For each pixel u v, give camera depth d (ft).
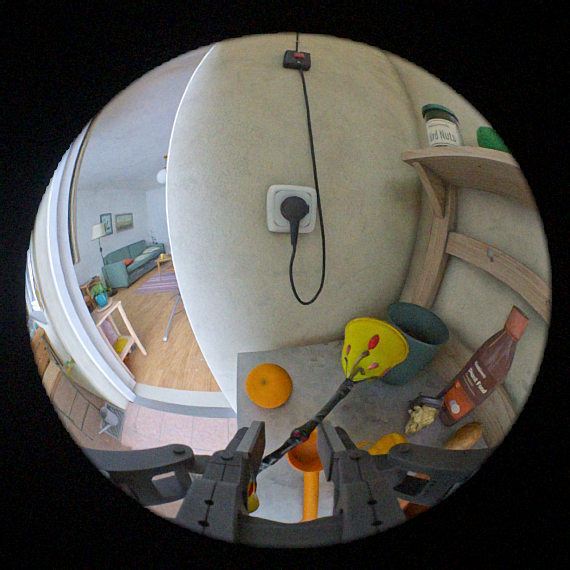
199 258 0.856
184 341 4.467
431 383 0.673
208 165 0.621
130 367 2.958
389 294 1.301
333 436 0.174
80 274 4.078
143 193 10.047
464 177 0.337
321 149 0.682
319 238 0.948
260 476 0.333
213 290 0.967
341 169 0.758
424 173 0.520
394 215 0.955
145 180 7.472
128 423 1.473
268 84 0.371
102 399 1.514
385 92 0.367
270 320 1.161
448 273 0.809
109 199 5.593
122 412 1.621
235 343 1.204
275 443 0.495
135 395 2.249
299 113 0.537
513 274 0.220
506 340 0.183
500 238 0.308
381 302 1.323
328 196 0.833
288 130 0.597
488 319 0.454
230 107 0.444
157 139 3.118
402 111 0.475
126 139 1.764
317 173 0.756
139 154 3.519
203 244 0.825
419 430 0.422
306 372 0.886
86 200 3.111
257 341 1.234
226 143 0.578
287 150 0.664
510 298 0.273
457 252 0.641
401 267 1.190
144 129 1.926
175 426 2.019
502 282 0.342
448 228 0.665
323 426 0.212
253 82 0.342
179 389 2.921
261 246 0.905
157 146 3.701
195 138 0.510
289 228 0.812
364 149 0.697
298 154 0.684
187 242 0.795
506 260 0.265
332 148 0.684
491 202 0.290
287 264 0.988
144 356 3.513
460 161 0.241
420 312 0.809
